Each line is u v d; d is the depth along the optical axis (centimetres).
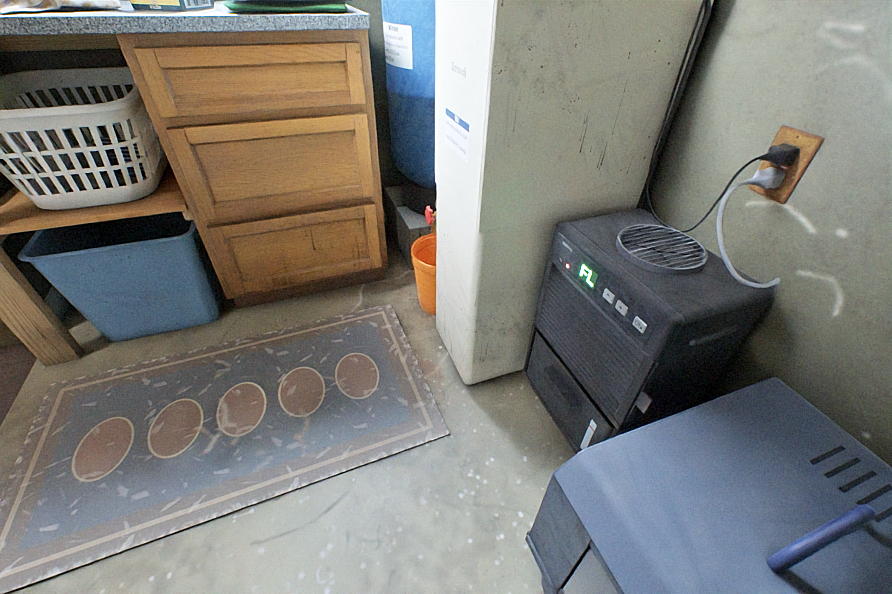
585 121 76.3
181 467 95.7
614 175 87.1
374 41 145.4
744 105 71.7
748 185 73.9
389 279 155.9
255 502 89.8
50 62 119.2
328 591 77.8
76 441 100.2
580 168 82.6
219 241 114.5
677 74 77.3
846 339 64.7
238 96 95.4
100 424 104.0
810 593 44.2
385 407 109.9
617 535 49.8
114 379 115.2
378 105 158.9
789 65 64.2
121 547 82.4
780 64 65.3
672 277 69.3
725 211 78.9
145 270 114.7
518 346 112.7
